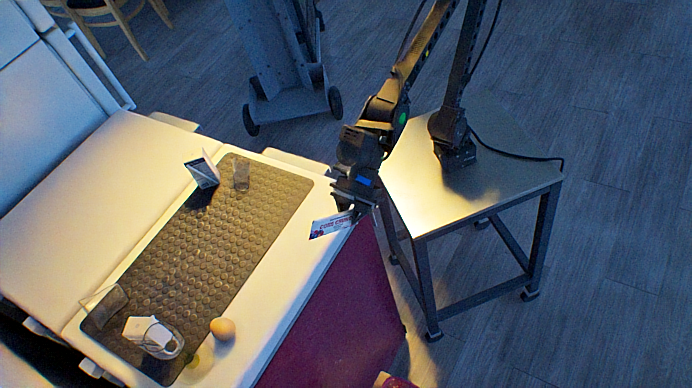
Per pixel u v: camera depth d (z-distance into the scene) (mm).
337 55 3057
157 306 1048
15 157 1372
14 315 1506
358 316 1342
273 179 1205
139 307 1056
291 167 1225
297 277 1026
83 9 3249
